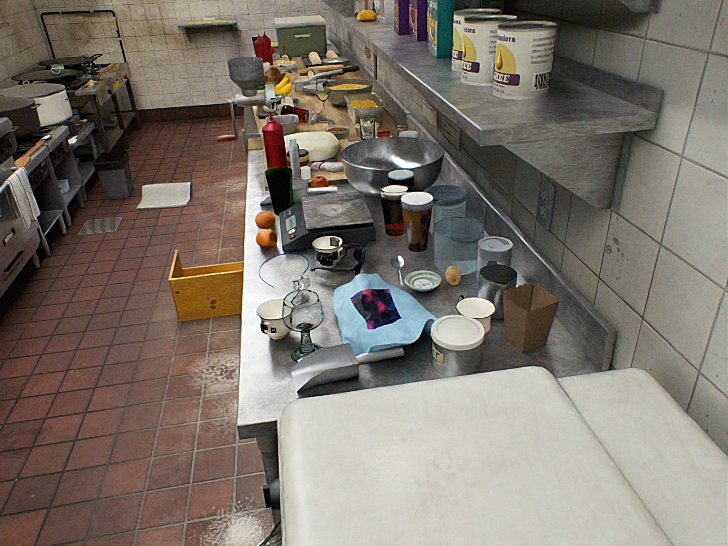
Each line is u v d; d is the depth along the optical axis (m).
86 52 6.197
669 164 0.932
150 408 2.460
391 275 1.556
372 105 2.917
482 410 0.885
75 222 4.225
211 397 2.502
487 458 0.804
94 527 1.966
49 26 6.032
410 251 1.673
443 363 1.174
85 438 2.329
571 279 1.301
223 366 2.684
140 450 2.256
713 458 0.815
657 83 0.939
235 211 4.279
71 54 6.185
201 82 6.519
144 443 2.287
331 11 5.273
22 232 3.271
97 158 4.521
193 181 4.879
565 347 1.252
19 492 2.112
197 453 2.227
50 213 3.961
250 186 2.192
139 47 6.252
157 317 3.073
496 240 1.469
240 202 4.428
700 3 0.832
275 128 2.115
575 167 1.049
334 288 1.510
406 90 2.686
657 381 1.032
